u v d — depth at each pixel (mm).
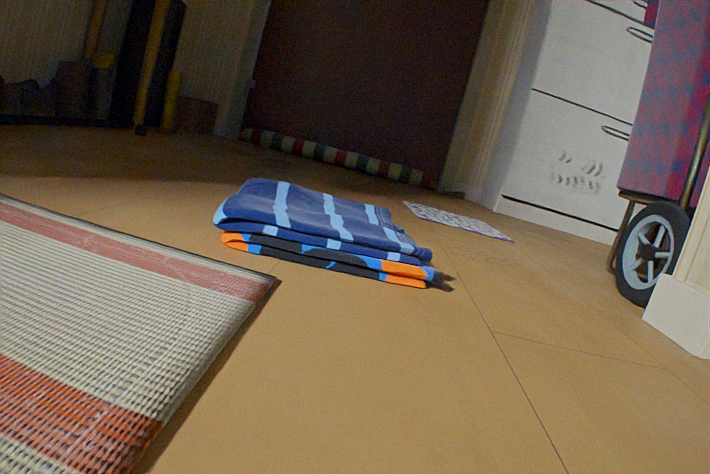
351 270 374
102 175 494
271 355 212
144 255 279
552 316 409
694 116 552
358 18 1653
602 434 206
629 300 585
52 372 138
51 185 389
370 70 1700
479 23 1633
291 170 1106
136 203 415
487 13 1611
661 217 548
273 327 242
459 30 1644
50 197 351
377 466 152
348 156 1700
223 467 131
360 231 407
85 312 187
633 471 175
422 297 367
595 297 550
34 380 130
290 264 362
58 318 174
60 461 103
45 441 107
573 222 1532
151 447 128
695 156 537
